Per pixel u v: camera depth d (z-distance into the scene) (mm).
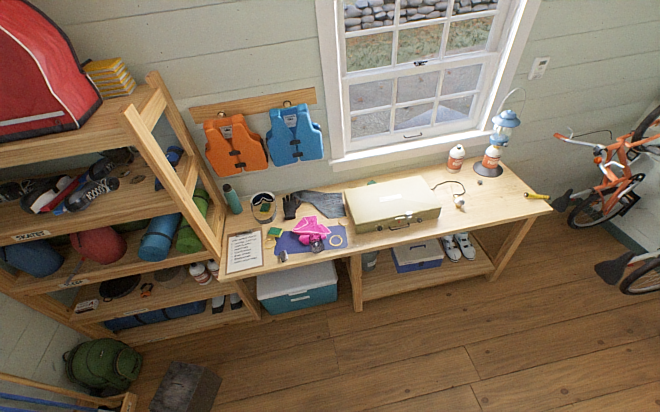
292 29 1335
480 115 1919
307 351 2080
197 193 1759
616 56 1766
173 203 1314
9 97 920
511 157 2219
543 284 2282
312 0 1271
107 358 1842
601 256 2413
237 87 1469
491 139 1811
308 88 1529
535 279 2319
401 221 1654
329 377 1946
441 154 2060
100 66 1170
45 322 1729
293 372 1988
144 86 1330
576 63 1747
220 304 2264
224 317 2224
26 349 1595
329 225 1746
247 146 1584
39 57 886
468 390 1820
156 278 1868
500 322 2102
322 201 1903
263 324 2258
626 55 1775
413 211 1625
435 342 2044
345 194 1785
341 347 2078
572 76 1807
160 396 1687
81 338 1949
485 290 2291
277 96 1520
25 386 1553
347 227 1721
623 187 2126
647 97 2051
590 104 1996
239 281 1926
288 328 2216
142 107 1147
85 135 1025
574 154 2335
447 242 2293
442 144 1931
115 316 1869
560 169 2438
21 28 864
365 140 1902
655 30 1692
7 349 1504
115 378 1885
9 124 969
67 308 1829
